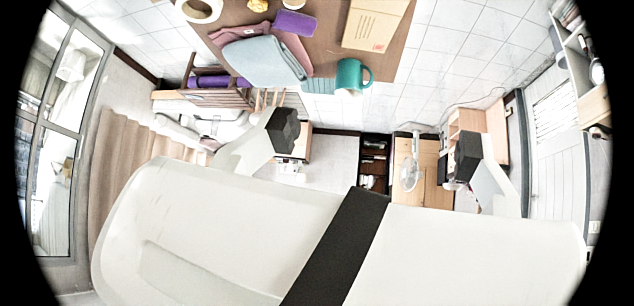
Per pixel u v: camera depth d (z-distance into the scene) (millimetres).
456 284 63
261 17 592
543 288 52
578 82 826
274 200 91
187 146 3550
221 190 96
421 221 78
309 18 545
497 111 2311
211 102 2287
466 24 1401
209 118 2721
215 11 532
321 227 82
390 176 3842
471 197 2653
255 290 73
